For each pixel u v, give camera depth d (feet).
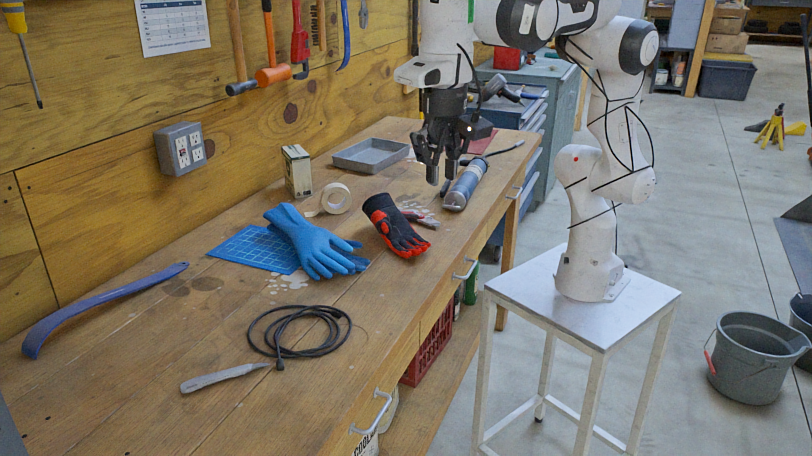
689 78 21.475
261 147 5.463
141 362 3.227
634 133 4.183
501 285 5.016
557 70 11.392
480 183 5.693
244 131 5.179
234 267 4.199
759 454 6.317
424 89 2.971
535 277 5.136
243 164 5.255
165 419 2.831
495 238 9.887
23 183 3.347
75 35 3.482
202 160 4.496
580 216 4.550
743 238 11.092
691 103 20.943
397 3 7.696
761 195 13.043
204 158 4.513
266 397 2.973
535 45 2.796
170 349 3.333
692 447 6.420
